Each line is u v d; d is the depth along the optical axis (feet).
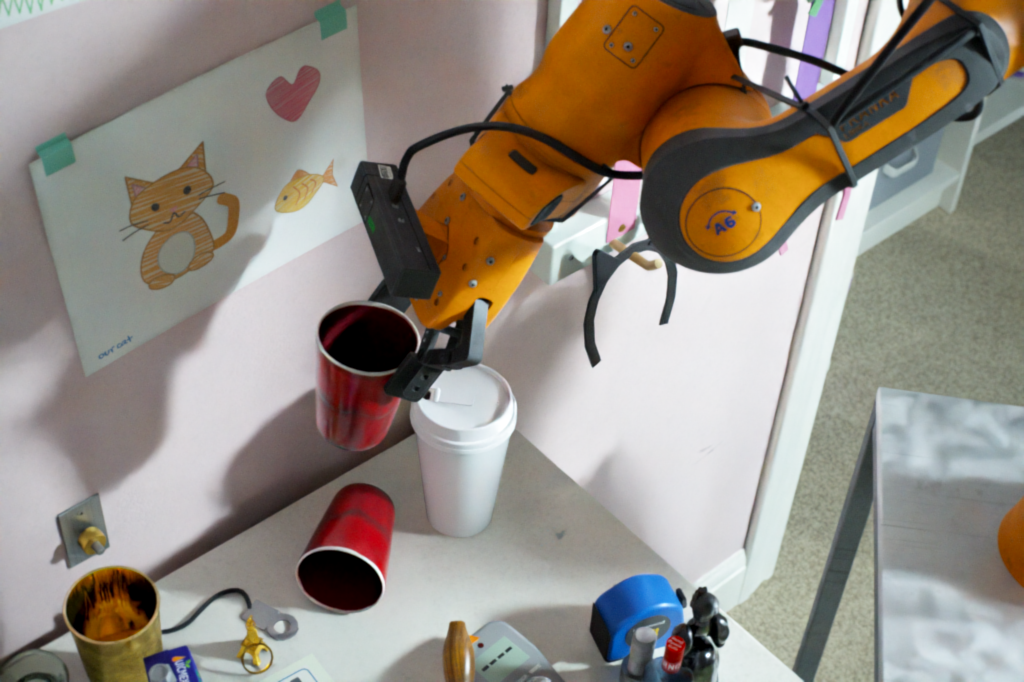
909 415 5.364
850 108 3.208
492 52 4.366
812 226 6.263
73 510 4.245
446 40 4.212
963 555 4.929
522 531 4.776
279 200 4.121
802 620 7.904
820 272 6.426
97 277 3.828
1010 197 10.508
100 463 4.229
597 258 4.933
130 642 3.981
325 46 3.903
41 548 4.256
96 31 3.419
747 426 6.920
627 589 4.370
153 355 4.135
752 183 3.267
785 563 8.164
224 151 3.886
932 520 5.029
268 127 3.941
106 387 4.081
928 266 9.938
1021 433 5.327
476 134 3.660
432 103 4.319
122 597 4.206
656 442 6.405
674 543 7.106
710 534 7.328
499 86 4.470
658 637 4.426
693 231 3.308
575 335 5.512
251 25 3.718
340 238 4.381
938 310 9.641
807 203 3.322
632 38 3.393
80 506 4.255
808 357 6.807
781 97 3.338
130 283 3.920
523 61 4.478
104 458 4.229
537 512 4.832
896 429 5.314
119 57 3.504
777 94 3.356
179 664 3.742
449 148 4.478
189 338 4.194
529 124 3.530
